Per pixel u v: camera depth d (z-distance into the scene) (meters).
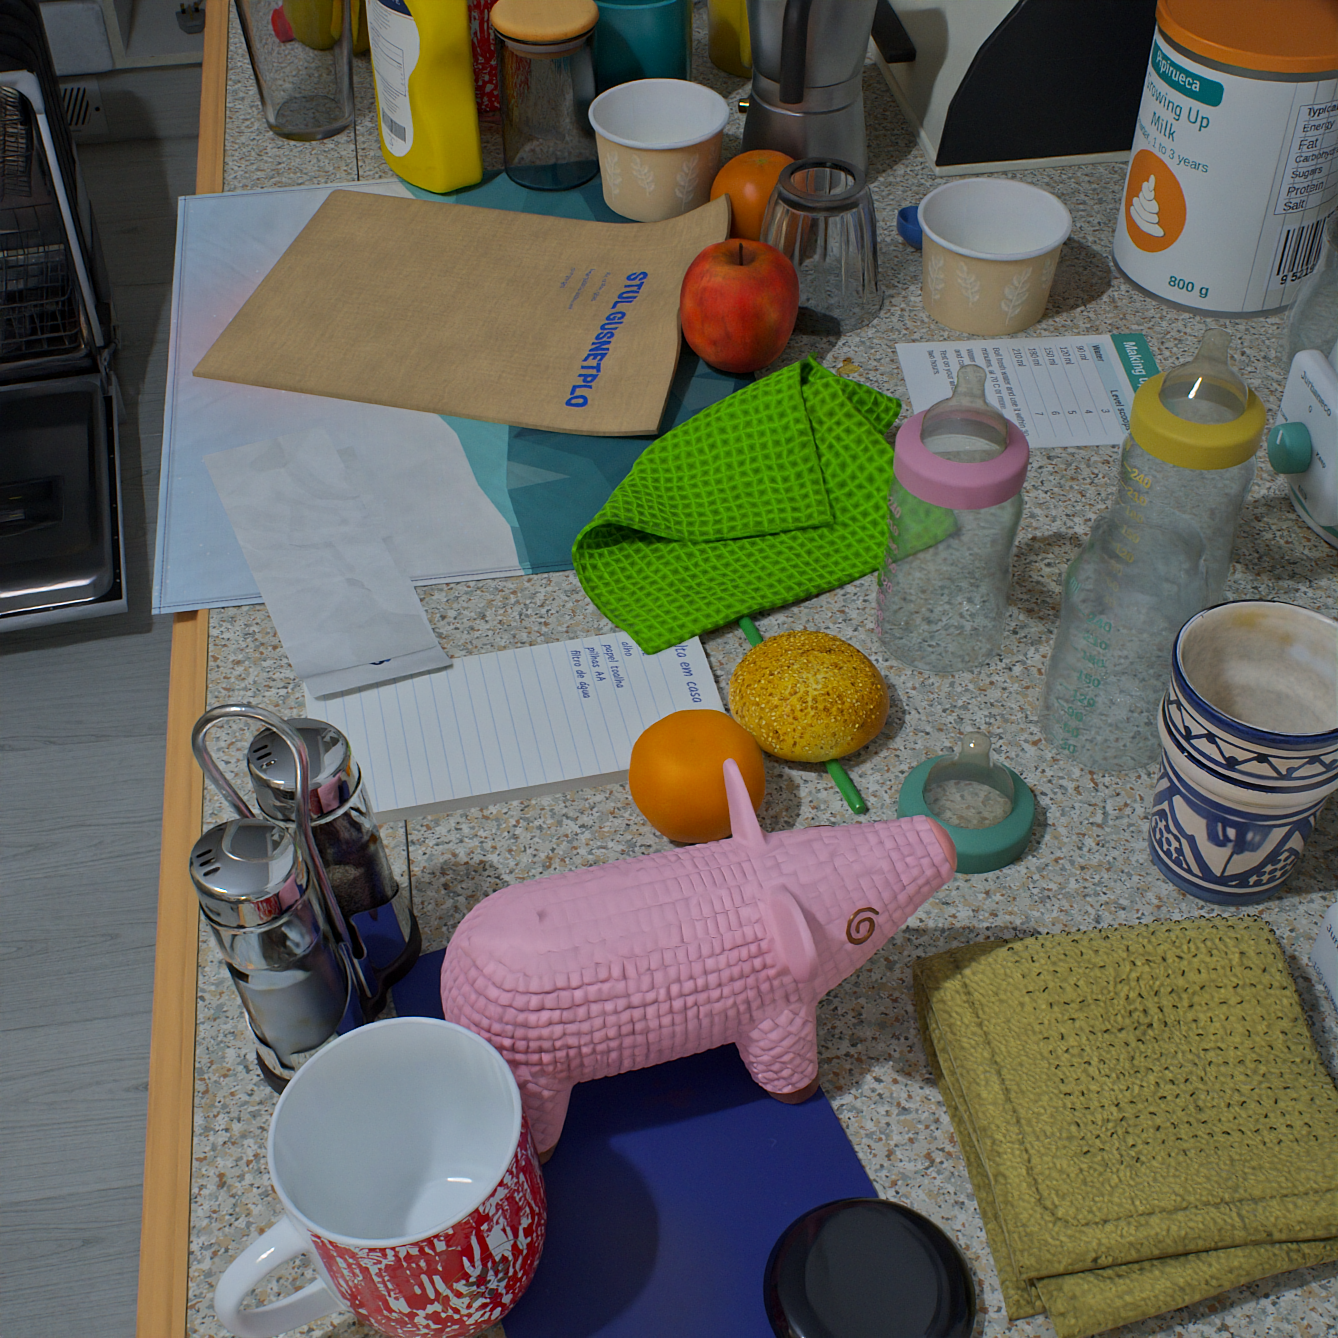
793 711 0.821
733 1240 0.669
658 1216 0.676
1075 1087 0.694
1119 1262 0.644
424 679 0.875
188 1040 0.737
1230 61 1.002
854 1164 0.691
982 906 0.784
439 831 0.816
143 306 2.770
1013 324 1.089
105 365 2.508
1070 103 1.204
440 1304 0.603
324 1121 0.640
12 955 1.896
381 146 1.238
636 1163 0.692
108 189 3.023
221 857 0.648
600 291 1.121
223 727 0.864
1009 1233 0.649
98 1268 1.645
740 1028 0.675
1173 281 1.102
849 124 1.184
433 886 0.794
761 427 0.976
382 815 0.817
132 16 3.117
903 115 1.291
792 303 1.030
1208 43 1.004
